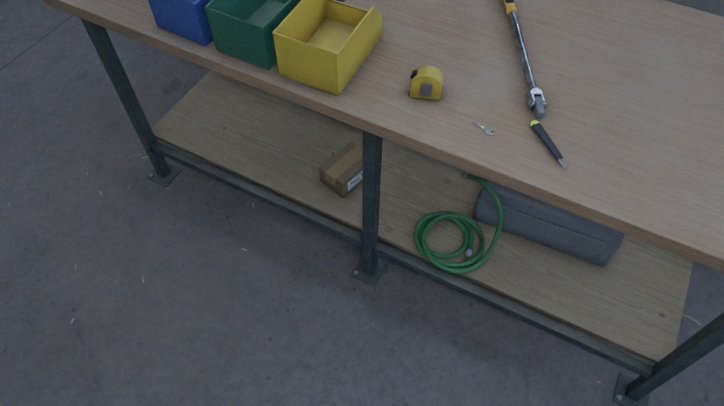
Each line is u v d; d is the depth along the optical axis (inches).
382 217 73.06
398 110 49.90
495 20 57.33
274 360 70.73
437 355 71.20
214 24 51.63
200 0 51.19
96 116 94.92
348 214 73.30
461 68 53.12
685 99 50.87
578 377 69.66
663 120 49.35
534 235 69.94
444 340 72.35
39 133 92.64
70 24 109.03
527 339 72.48
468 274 68.30
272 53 52.02
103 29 65.13
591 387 68.96
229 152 79.32
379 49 54.65
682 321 74.01
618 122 49.18
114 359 70.71
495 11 58.18
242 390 68.55
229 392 68.41
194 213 83.58
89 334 72.60
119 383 68.98
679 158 46.84
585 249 67.72
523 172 45.91
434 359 70.90
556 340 72.42
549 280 67.87
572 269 68.76
